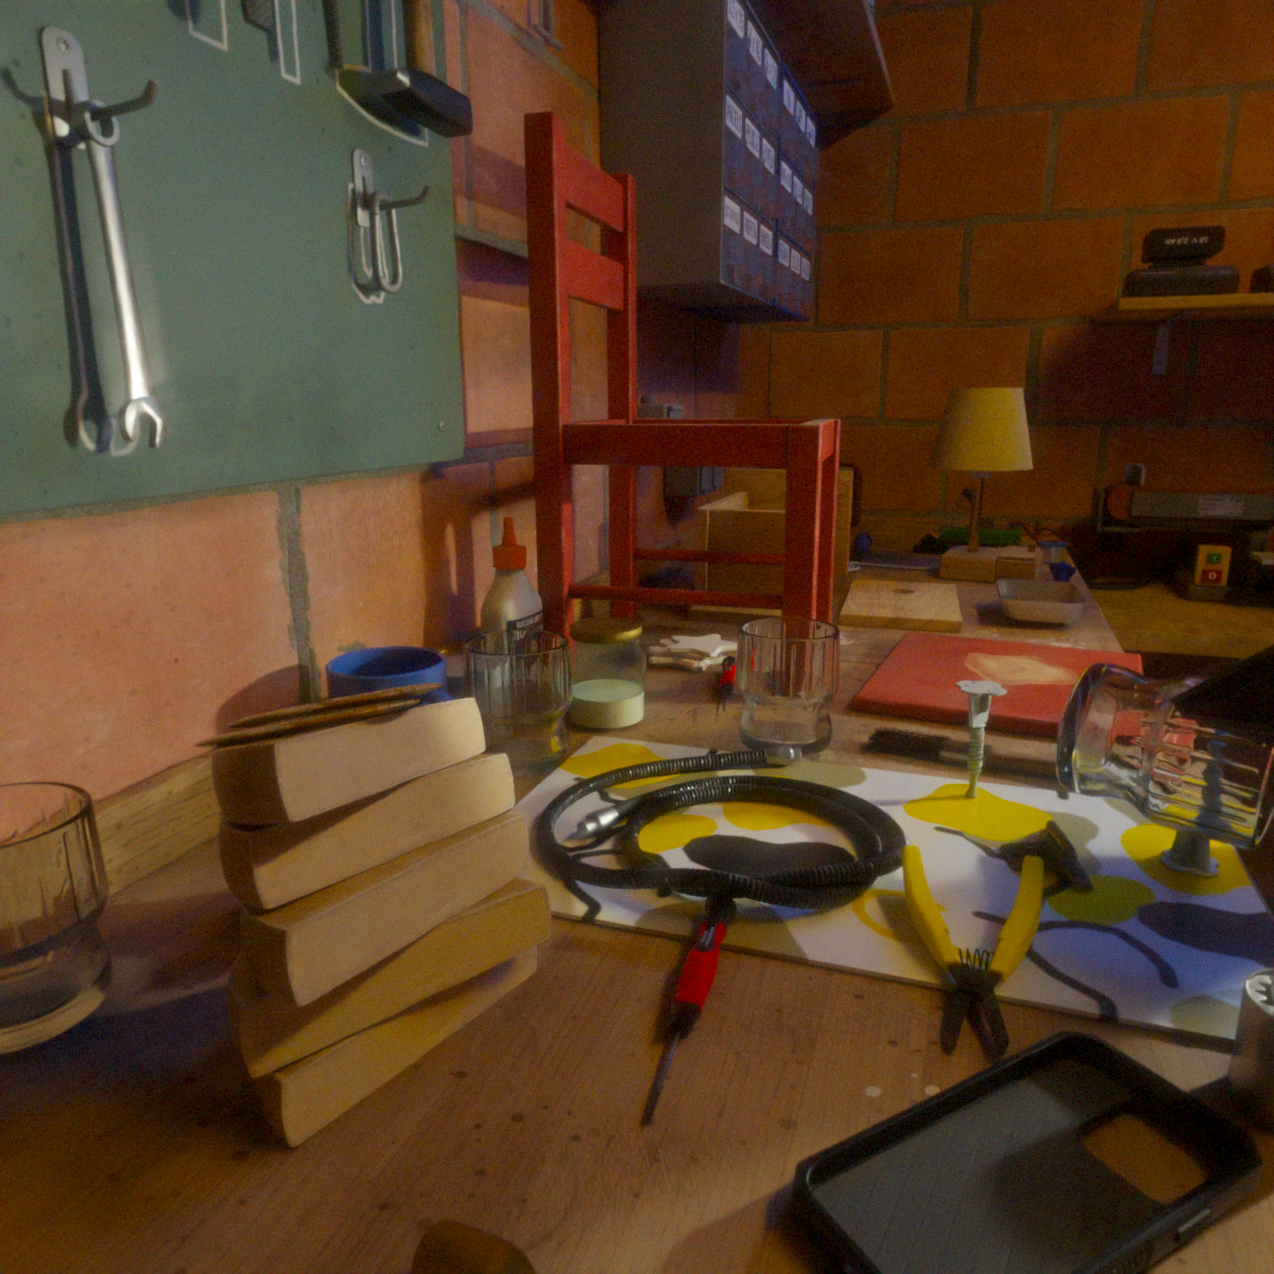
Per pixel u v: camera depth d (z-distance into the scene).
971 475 1.416
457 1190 0.328
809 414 2.108
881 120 1.928
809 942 0.470
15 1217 0.318
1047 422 1.954
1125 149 1.800
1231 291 1.555
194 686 0.591
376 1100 0.370
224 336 0.564
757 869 0.543
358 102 0.665
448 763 0.417
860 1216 0.311
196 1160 0.341
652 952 0.468
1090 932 0.478
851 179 1.971
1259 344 1.801
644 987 0.441
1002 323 1.940
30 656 0.485
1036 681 0.864
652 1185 0.330
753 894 0.481
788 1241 0.308
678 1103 0.368
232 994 0.342
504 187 0.916
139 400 0.481
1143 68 1.763
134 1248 0.306
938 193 1.922
